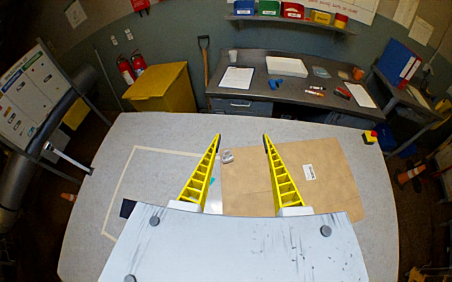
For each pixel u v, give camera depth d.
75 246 0.456
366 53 0.723
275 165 0.134
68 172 1.827
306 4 0.644
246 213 0.516
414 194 0.816
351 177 0.503
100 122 2.410
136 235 0.058
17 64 0.480
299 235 0.052
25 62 0.561
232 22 0.933
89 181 0.684
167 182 0.634
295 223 0.057
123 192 0.626
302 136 0.670
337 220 0.052
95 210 0.578
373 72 0.773
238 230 0.059
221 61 1.151
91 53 1.338
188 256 0.050
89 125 2.446
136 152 0.755
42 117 0.905
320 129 0.676
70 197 1.184
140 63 1.310
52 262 0.908
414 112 0.516
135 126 0.875
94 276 0.376
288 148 0.643
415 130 0.958
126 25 1.025
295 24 0.807
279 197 0.095
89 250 0.452
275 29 0.895
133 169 0.695
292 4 0.677
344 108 0.709
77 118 1.309
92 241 0.481
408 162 1.040
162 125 0.839
